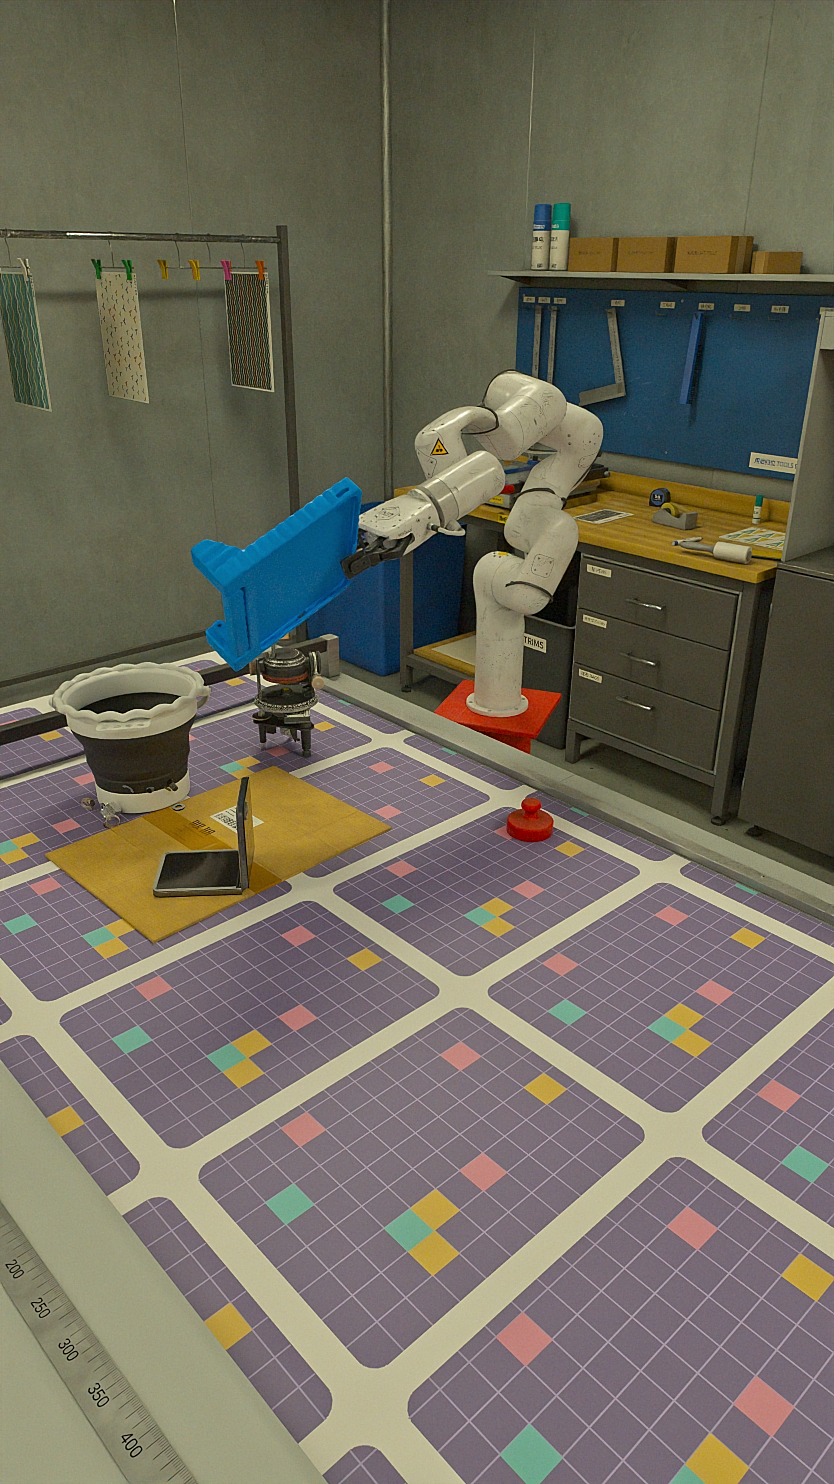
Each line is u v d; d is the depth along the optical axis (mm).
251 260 4191
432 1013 1199
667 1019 1193
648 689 3408
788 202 3276
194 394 4207
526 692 2157
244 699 2051
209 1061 1126
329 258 4434
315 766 1782
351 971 1269
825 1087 1097
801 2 3087
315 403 4621
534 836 1547
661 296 3675
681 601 3214
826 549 3073
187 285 4040
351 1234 928
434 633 4681
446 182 4267
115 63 3609
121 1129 1038
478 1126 1044
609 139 3670
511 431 1690
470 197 4197
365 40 4227
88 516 4064
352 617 4575
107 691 1691
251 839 1458
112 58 3597
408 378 4756
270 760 1802
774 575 3056
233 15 3833
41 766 1775
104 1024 1179
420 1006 1211
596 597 3460
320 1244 918
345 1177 985
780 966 1284
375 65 4294
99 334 3867
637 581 3316
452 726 1939
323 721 1956
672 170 3529
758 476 3614
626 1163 1003
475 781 1734
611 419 3979
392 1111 1061
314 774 1754
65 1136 1029
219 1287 880
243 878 1401
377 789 1706
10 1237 922
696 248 3362
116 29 3577
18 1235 924
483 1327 848
